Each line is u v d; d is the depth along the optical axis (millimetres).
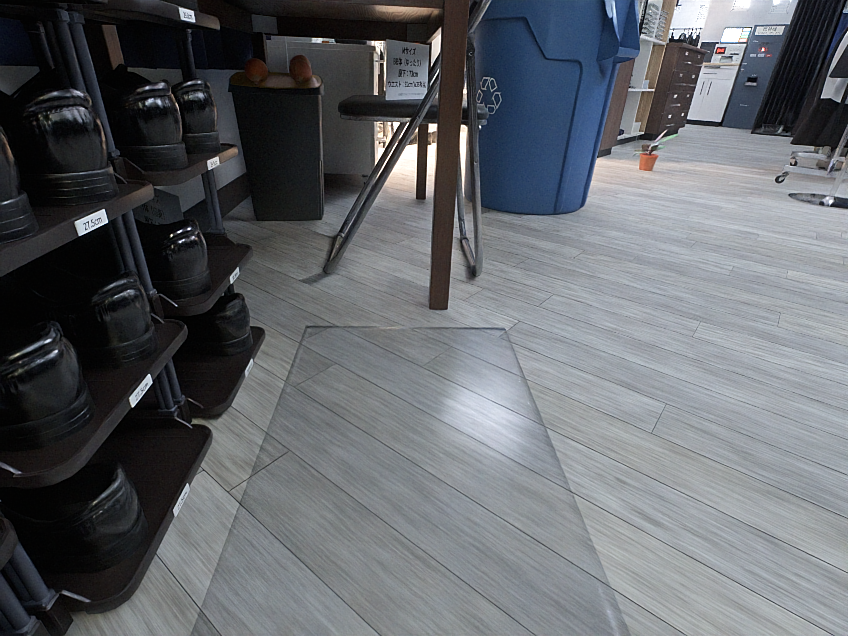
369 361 933
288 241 1553
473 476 677
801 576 559
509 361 955
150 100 562
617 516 625
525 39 1673
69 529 465
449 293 1239
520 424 783
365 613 500
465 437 749
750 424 808
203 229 1584
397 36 1842
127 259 577
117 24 709
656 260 1540
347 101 1105
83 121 425
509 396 850
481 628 491
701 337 1081
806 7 5297
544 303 1209
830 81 2724
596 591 532
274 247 1496
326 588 522
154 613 491
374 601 512
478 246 1232
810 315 1212
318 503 624
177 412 703
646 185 2666
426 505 628
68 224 387
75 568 494
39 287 537
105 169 456
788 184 2885
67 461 394
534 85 1731
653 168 3213
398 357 951
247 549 560
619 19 1667
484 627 492
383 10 1491
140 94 553
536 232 1762
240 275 1286
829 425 815
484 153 1951
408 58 1156
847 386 926
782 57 5556
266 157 1628
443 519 610
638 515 628
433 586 529
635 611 514
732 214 2142
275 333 1015
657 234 1806
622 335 1073
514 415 803
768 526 621
